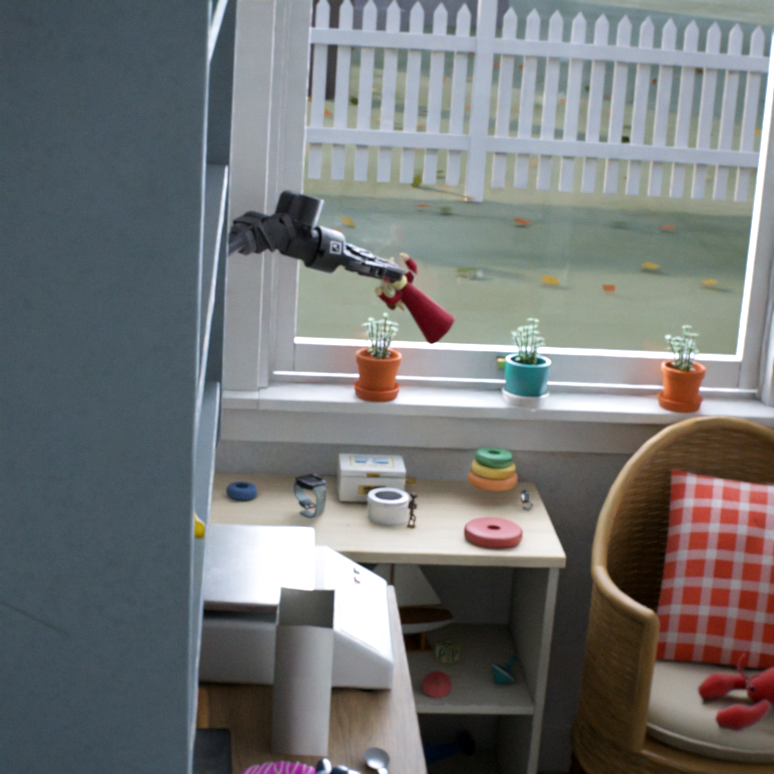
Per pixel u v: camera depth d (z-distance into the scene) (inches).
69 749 37.56
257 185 117.78
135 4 32.69
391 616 82.79
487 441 124.77
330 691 68.39
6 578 36.18
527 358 122.23
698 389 123.65
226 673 74.03
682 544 117.58
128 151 33.57
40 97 33.11
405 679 76.41
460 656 123.21
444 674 117.33
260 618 73.94
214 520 114.96
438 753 127.70
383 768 68.13
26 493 35.62
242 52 114.88
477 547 113.29
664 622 116.32
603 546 115.31
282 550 79.09
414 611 124.51
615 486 118.33
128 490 35.76
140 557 36.24
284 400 120.98
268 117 116.39
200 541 62.27
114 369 34.93
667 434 120.82
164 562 36.32
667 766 108.68
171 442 35.50
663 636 115.99
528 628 120.17
